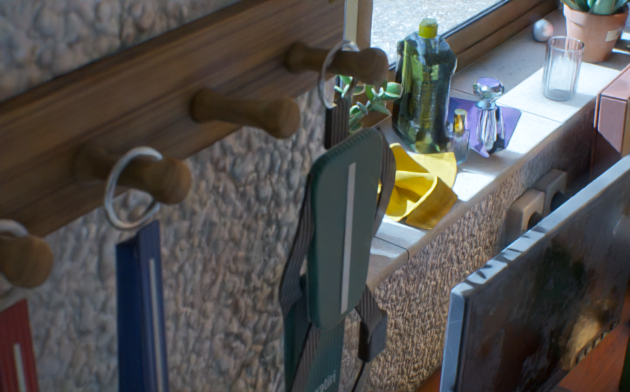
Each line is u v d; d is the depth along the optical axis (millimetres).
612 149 1975
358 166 776
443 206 1668
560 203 1996
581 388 1801
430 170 1767
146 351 642
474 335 1387
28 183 588
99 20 620
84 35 614
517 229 1923
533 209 1937
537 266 1472
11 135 567
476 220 1812
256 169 797
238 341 854
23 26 574
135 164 591
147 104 647
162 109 660
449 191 1679
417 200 1684
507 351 1493
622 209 1659
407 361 1763
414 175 1667
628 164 1641
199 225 762
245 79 719
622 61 2177
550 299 1553
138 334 651
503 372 1508
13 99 575
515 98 2013
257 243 831
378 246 1573
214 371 839
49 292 657
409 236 1599
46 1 582
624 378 1787
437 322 1813
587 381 1817
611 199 1606
